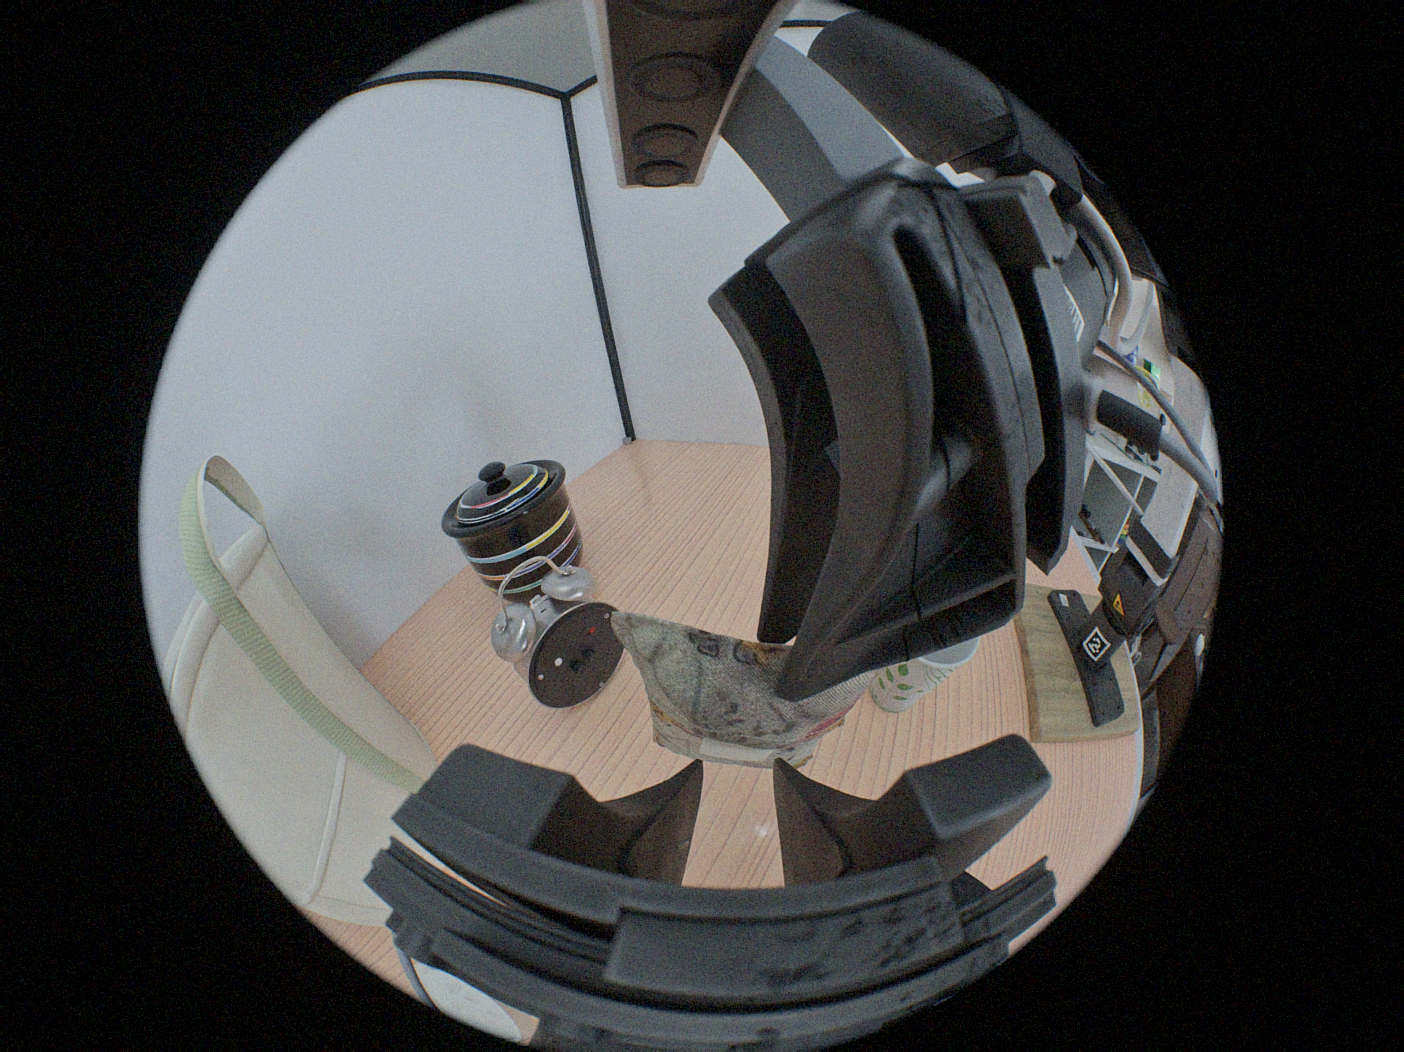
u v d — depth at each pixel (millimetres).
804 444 79
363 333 279
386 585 391
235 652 50
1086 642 152
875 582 51
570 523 406
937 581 62
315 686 117
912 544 59
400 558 413
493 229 395
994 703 197
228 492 85
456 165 255
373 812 105
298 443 232
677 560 467
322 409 256
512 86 190
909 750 199
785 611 108
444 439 458
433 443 440
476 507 330
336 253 177
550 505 363
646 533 533
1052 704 148
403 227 251
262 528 118
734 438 774
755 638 340
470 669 343
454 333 418
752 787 212
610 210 532
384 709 205
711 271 554
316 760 83
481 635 391
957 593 56
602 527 568
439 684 323
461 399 469
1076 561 273
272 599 103
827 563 64
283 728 68
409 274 304
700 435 814
